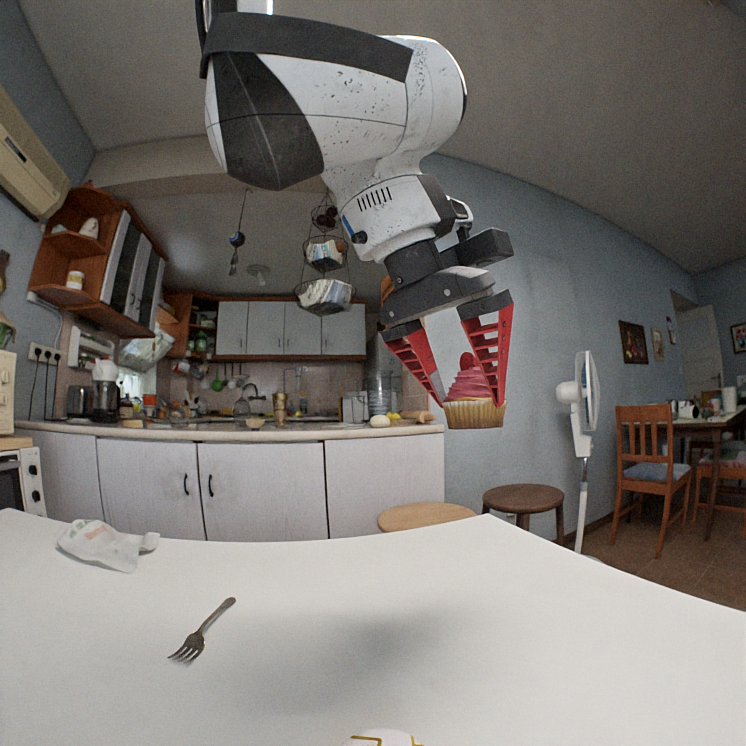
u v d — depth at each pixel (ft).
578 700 0.391
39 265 2.848
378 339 10.898
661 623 0.532
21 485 1.623
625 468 5.712
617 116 3.272
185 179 4.113
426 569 1.406
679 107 2.354
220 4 0.215
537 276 5.487
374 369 11.350
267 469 3.324
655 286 7.233
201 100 3.343
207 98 0.357
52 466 2.492
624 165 4.499
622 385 5.930
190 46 2.230
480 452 4.658
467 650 0.748
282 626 0.913
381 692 0.586
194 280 8.488
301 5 2.007
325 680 0.635
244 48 0.287
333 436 3.539
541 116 3.878
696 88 1.745
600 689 0.396
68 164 2.846
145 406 4.817
